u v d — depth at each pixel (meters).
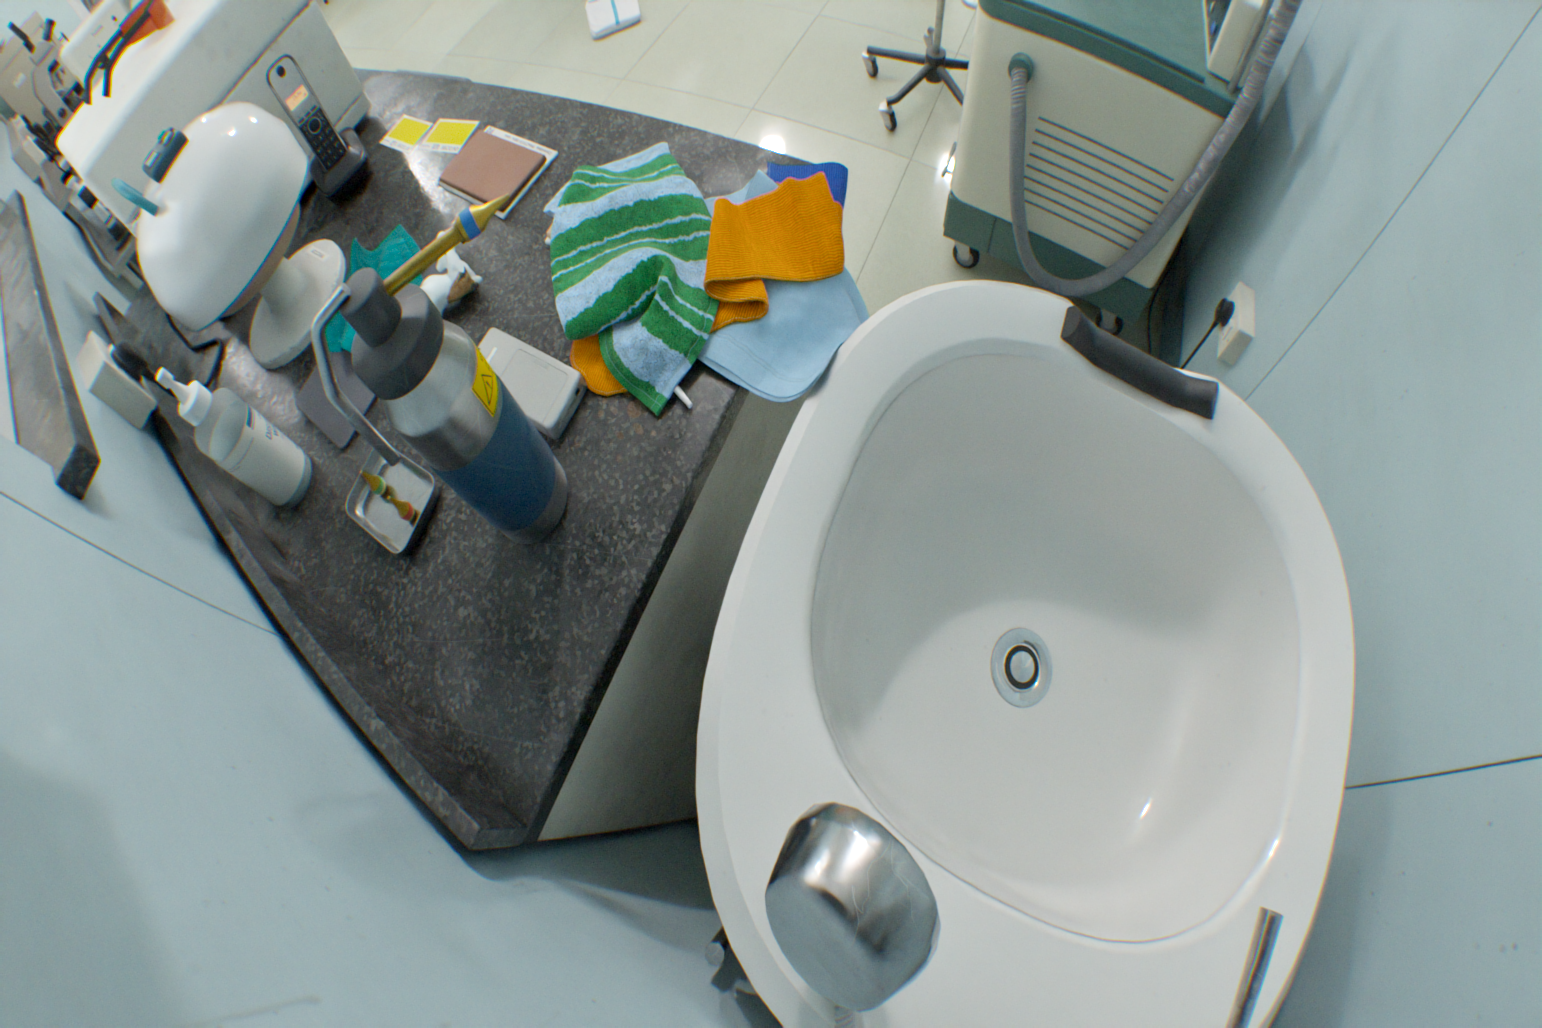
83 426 0.278
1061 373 0.479
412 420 0.318
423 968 0.209
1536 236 0.250
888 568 0.583
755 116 1.917
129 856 0.124
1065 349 0.467
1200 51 0.865
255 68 0.575
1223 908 0.303
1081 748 0.501
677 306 0.502
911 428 0.534
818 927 0.158
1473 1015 0.167
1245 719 0.399
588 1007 0.270
